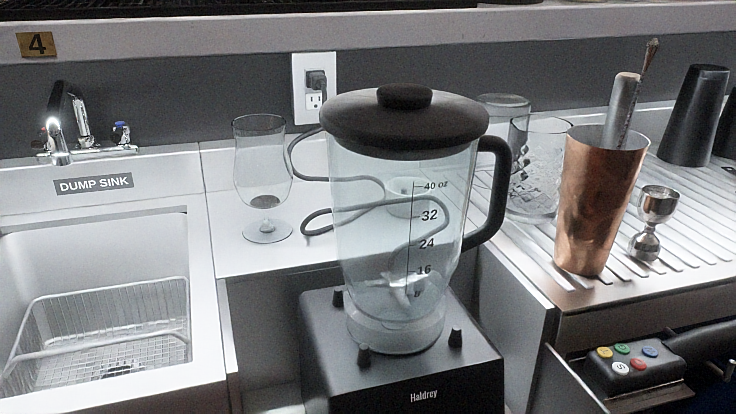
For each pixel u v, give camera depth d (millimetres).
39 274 836
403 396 547
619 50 1064
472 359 570
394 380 543
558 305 638
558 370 641
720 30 741
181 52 551
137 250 866
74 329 879
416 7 607
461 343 588
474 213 843
